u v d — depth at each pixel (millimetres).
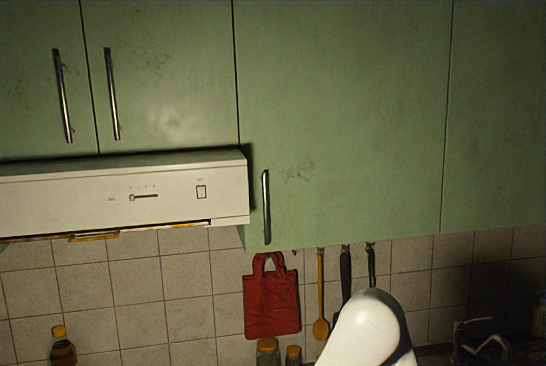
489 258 1588
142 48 931
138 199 864
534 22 1067
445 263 1561
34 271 1321
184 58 950
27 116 923
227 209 899
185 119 979
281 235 1082
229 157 906
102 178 843
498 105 1101
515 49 1075
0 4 868
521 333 1670
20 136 930
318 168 1059
